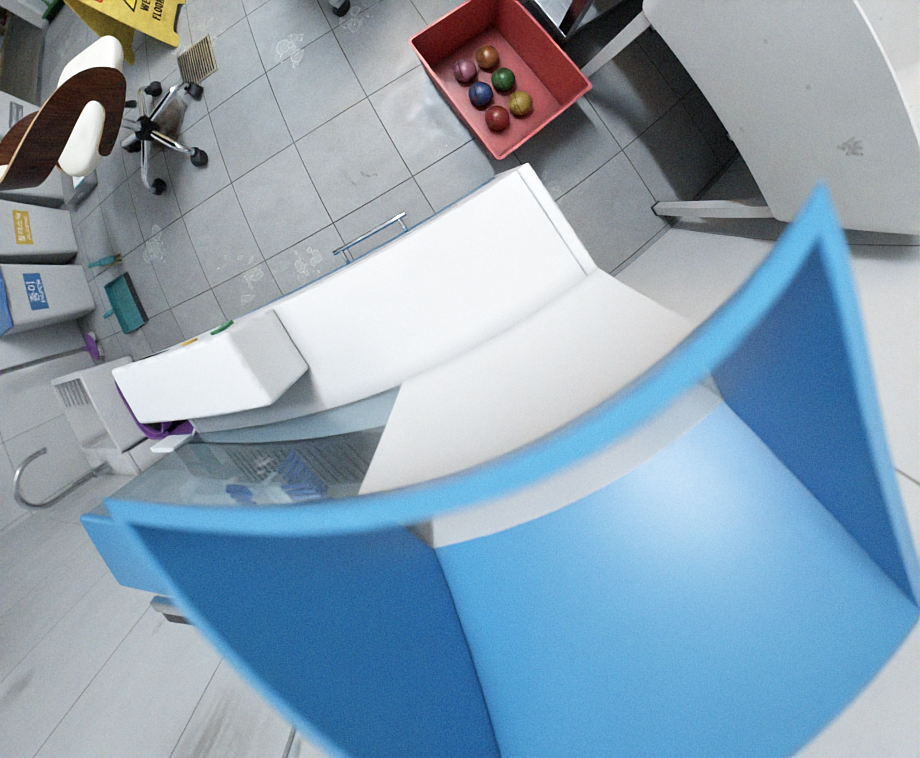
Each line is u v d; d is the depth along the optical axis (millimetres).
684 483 96
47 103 400
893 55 306
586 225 913
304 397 340
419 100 1054
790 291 66
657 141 974
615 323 249
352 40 1130
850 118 217
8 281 398
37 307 473
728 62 400
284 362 321
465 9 904
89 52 650
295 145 1027
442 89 898
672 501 87
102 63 641
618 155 970
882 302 137
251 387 251
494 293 389
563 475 161
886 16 301
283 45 1140
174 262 902
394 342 372
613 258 875
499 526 120
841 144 239
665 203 857
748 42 346
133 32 1171
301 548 57
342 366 360
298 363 342
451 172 983
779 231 468
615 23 1105
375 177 987
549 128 1008
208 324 831
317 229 943
